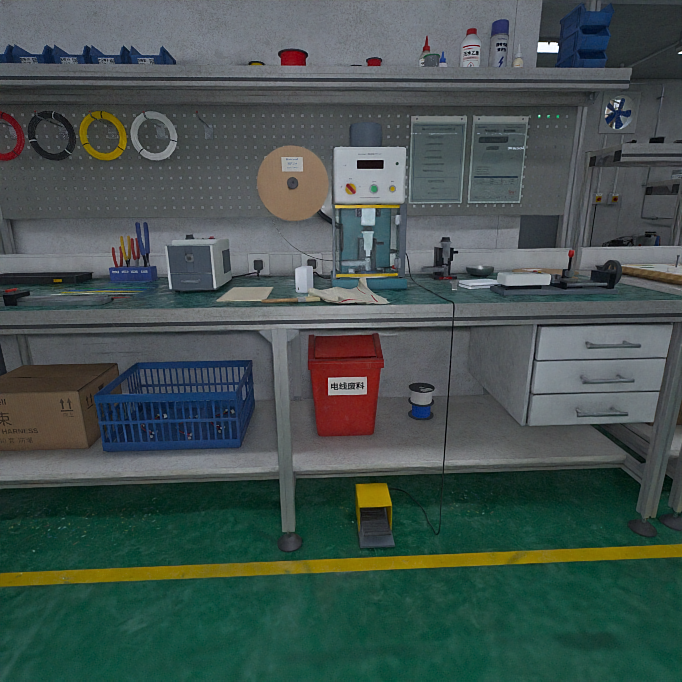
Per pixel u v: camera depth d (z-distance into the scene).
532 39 1.693
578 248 1.929
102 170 1.692
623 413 1.254
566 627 1.088
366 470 1.441
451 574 1.253
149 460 1.456
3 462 1.451
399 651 1.031
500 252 1.817
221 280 1.472
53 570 1.279
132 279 1.660
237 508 1.548
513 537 1.397
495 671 0.983
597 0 1.616
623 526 1.443
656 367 1.266
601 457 1.465
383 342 1.998
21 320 1.129
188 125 1.664
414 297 1.278
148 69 1.397
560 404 1.284
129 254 1.679
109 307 1.165
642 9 3.432
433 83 1.448
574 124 1.730
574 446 1.524
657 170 5.433
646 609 1.136
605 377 1.267
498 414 1.778
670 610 1.133
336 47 1.668
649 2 3.347
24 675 0.983
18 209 1.716
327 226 1.847
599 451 1.490
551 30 3.802
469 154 1.741
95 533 1.430
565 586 1.209
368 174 1.350
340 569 1.274
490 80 1.453
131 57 1.420
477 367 1.687
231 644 1.051
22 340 1.817
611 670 0.984
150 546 1.370
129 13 1.606
